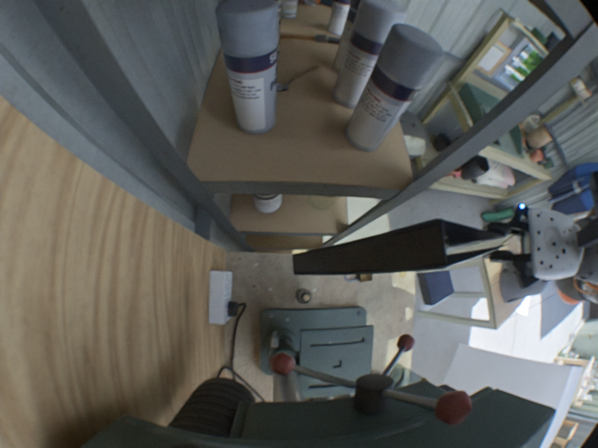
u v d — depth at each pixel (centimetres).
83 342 9.9
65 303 9.1
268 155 31.9
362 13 18.2
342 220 67.7
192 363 30.8
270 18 14.8
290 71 37.0
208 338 41.3
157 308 22.2
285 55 38.4
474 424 6.7
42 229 7.7
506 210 142.4
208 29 39.6
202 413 15.3
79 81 12.3
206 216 50.2
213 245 48.0
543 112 84.6
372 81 21.5
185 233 31.9
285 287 60.6
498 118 12.2
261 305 59.1
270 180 30.9
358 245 23.3
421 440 7.5
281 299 59.8
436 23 64.9
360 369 38.6
